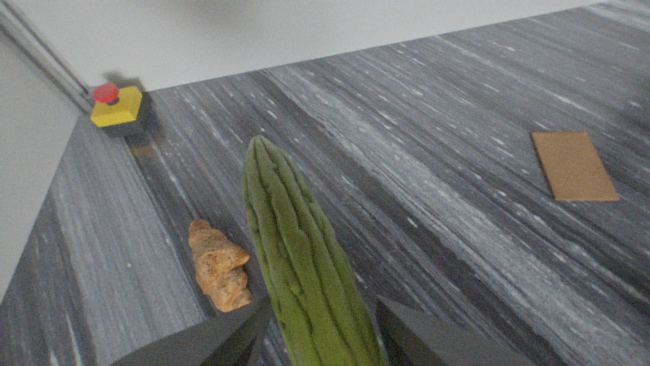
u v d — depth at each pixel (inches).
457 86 22.44
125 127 22.82
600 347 13.10
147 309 16.13
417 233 16.73
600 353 12.98
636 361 12.71
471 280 15.12
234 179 20.11
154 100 25.46
